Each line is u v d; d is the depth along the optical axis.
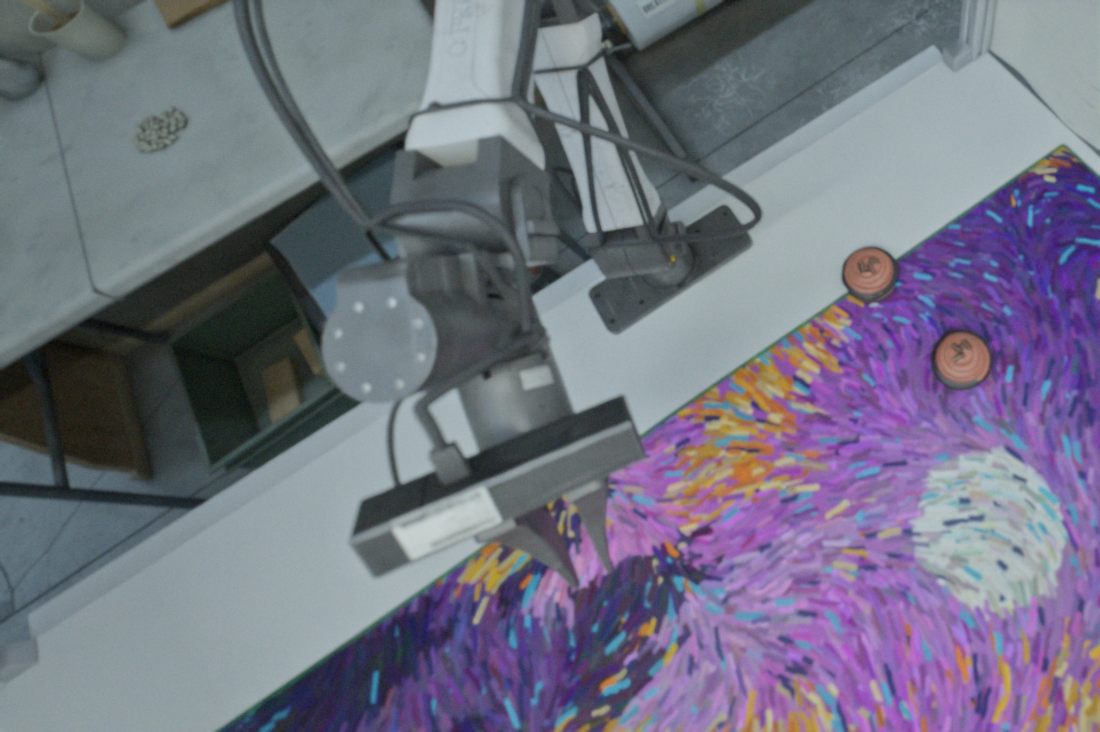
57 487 1.244
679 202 1.818
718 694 0.611
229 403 1.599
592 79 0.563
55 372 1.560
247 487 0.729
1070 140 0.830
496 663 0.636
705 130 1.912
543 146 0.452
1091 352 0.717
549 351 0.415
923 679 0.604
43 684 0.660
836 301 0.762
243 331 1.672
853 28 2.030
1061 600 0.622
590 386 0.744
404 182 0.391
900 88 0.883
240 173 1.040
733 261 0.795
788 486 0.683
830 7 2.073
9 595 1.519
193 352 1.610
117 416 1.626
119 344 1.718
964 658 0.609
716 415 0.719
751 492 0.683
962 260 0.773
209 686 0.647
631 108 1.966
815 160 0.846
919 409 0.703
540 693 0.623
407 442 0.734
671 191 1.835
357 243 1.357
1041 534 0.645
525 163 0.421
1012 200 0.800
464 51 0.422
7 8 1.153
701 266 0.784
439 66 0.422
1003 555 0.641
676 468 0.699
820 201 0.821
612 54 1.761
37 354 1.380
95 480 1.616
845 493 0.676
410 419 0.744
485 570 0.671
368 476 0.721
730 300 0.775
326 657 0.649
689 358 0.749
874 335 0.740
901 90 0.882
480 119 0.403
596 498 0.395
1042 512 0.654
